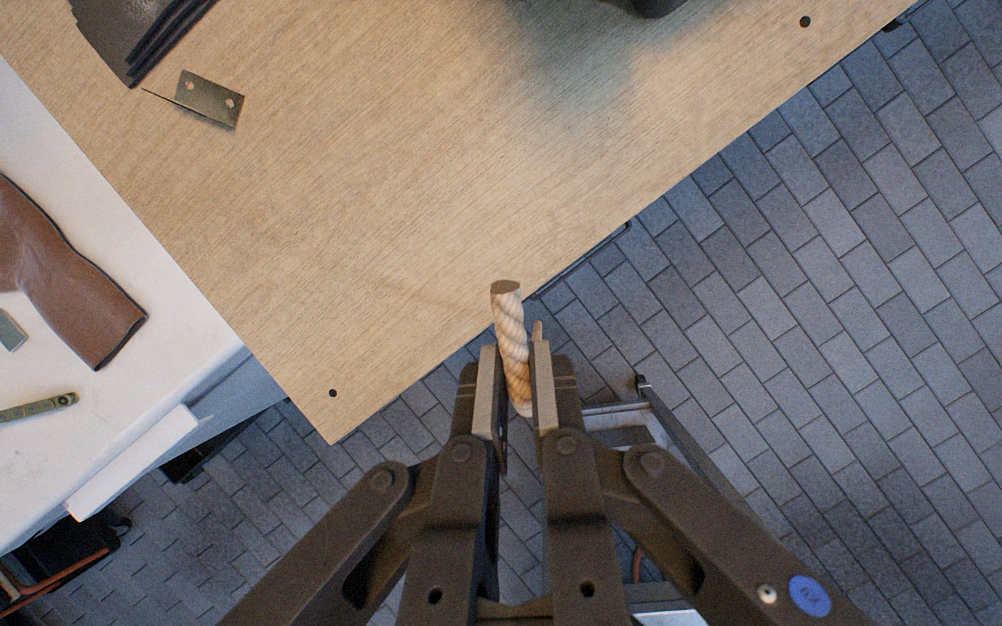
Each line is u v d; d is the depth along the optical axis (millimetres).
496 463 103
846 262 1158
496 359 119
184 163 344
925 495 1247
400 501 85
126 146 345
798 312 1189
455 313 346
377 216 338
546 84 312
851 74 1084
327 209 340
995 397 1184
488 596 79
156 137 342
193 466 1370
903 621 1317
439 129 324
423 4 310
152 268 425
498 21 308
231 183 343
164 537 1485
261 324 361
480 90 317
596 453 93
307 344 361
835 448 1244
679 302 1210
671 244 1187
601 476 89
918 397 1200
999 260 1127
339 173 335
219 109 333
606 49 305
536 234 330
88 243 426
